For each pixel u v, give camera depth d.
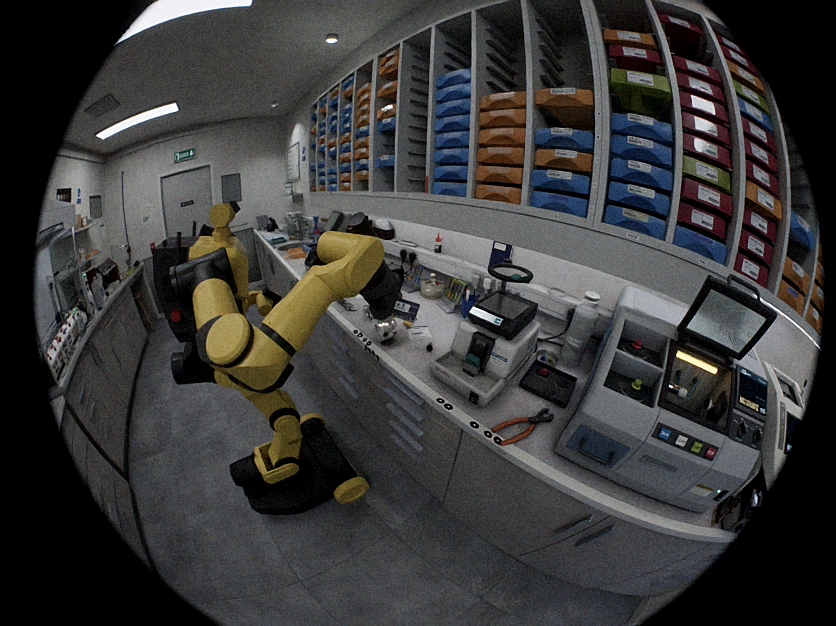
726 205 0.238
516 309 0.690
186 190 2.136
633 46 0.257
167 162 1.704
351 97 1.167
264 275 3.227
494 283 1.030
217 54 0.713
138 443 0.625
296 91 1.971
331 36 1.021
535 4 0.353
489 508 0.647
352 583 0.504
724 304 0.278
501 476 0.551
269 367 0.275
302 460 1.009
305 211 2.743
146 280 1.915
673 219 0.354
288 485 0.848
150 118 0.885
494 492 0.597
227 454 1.001
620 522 0.275
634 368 0.386
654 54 0.216
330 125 1.319
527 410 0.598
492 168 0.684
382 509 0.940
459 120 0.702
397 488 1.071
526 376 0.719
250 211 2.986
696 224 0.327
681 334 0.348
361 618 0.307
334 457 1.050
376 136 1.029
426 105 0.928
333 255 0.417
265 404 0.742
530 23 0.389
